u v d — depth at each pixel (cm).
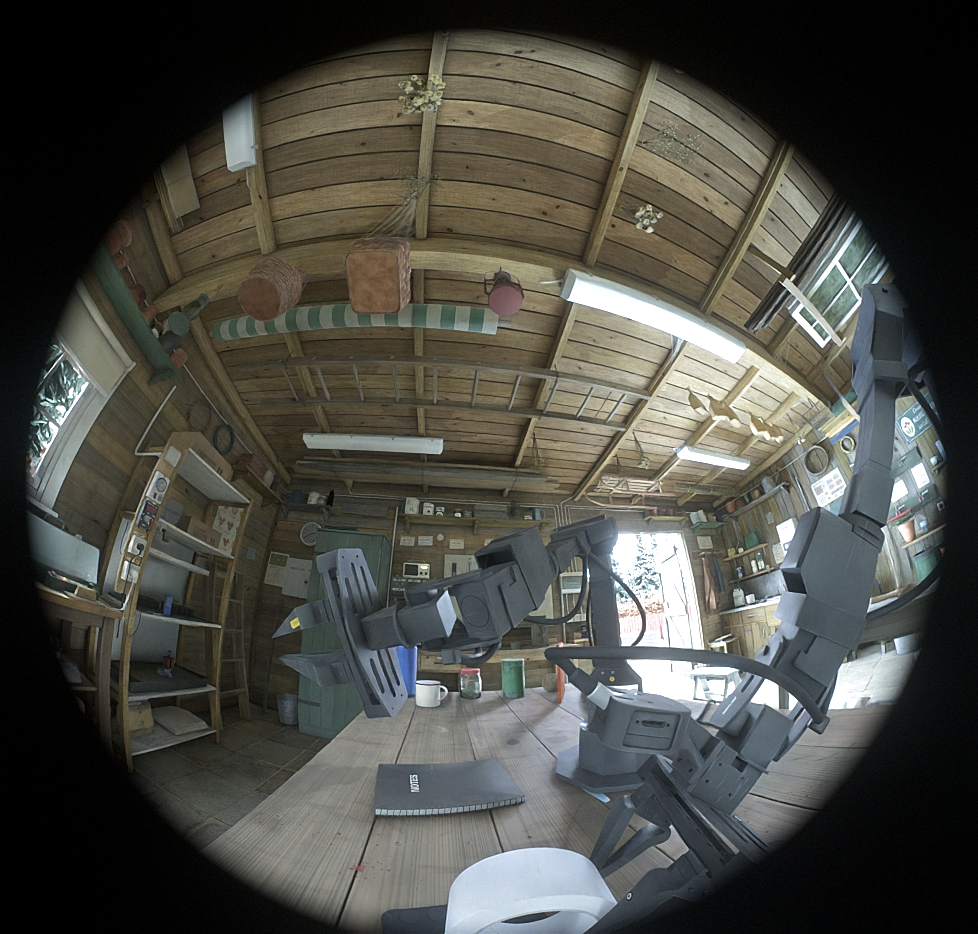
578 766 31.7
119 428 72.0
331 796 20.9
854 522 8.1
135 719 42.0
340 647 189.6
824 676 6.9
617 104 42.0
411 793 24.7
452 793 25.7
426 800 23.4
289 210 79.8
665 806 8.5
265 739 117.9
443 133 61.9
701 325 108.8
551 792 26.2
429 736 49.3
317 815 16.1
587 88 37.7
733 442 246.2
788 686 7.0
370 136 57.8
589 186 82.8
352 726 48.4
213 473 127.3
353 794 22.8
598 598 44.9
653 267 115.6
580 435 246.6
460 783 28.6
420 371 174.9
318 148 56.2
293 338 143.1
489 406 197.0
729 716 10.1
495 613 18.9
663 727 9.3
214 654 114.0
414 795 24.3
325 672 17.8
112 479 70.1
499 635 18.6
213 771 58.9
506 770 34.2
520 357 178.1
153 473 79.0
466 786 27.8
